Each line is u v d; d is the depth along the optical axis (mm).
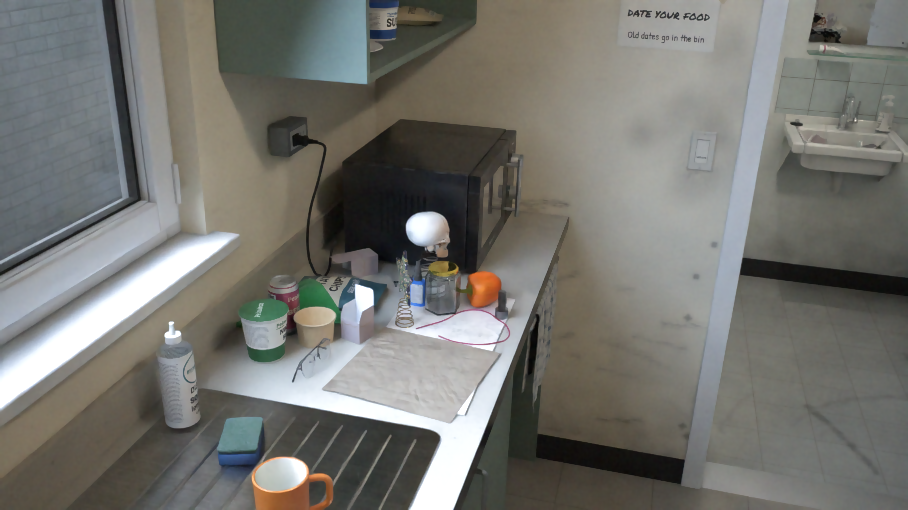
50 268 1283
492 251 2232
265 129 1849
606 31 2274
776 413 3165
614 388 2692
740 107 2259
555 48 2327
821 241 4172
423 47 1877
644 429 2722
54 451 1270
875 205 4038
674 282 2500
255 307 1667
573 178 2458
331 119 2210
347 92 2296
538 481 2755
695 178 2364
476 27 2362
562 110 2389
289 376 1627
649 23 2233
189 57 1521
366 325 1754
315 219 2167
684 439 2697
